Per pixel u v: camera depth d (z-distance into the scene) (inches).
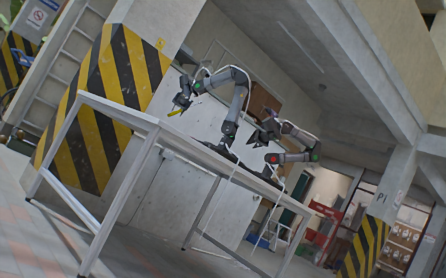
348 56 154.16
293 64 222.74
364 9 151.61
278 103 230.34
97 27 161.92
